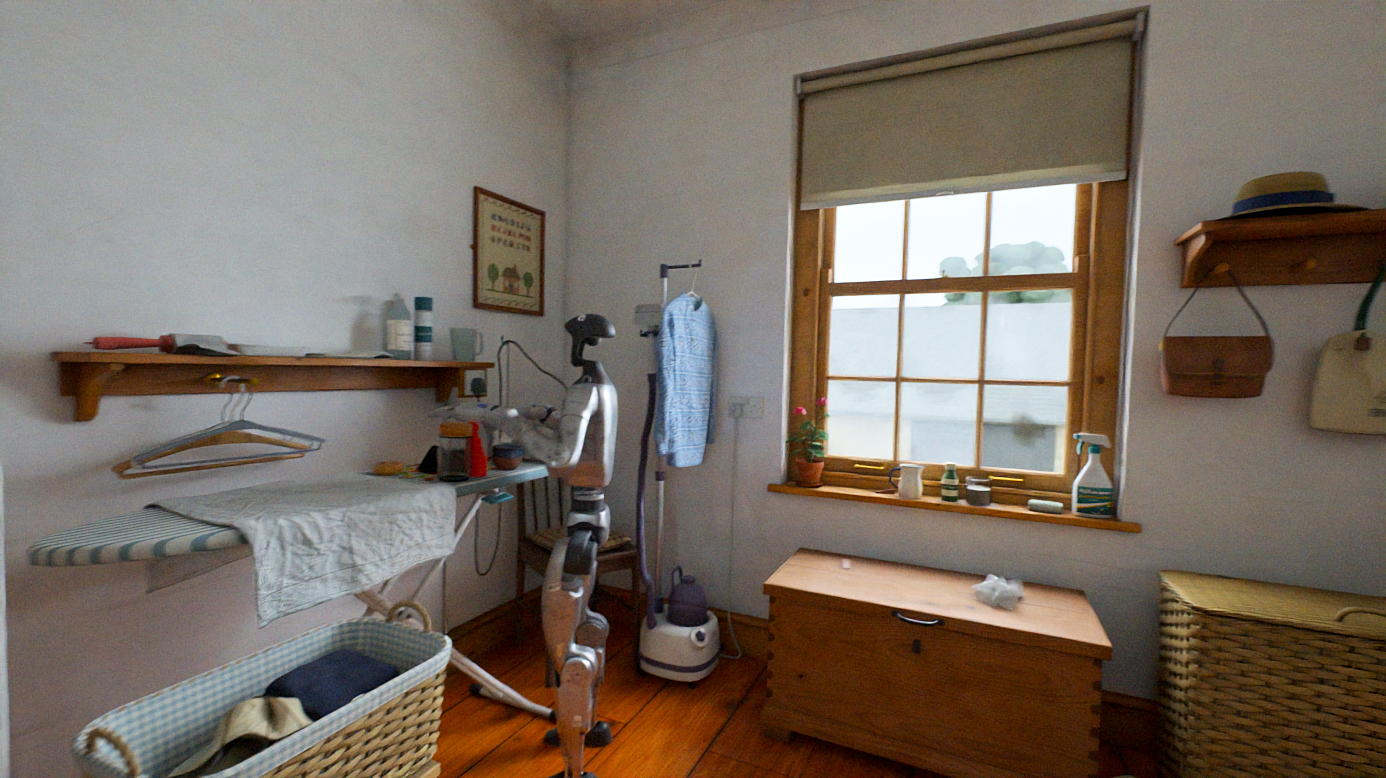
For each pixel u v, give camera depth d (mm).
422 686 1041
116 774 750
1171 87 1794
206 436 1371
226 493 1351
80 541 995
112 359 1198
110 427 1331
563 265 2762
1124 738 1872
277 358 1481
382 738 983
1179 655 1566
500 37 2349
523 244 2505
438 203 2112
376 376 1898
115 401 1337
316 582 1188
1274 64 1693
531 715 1979
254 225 1579
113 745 745
